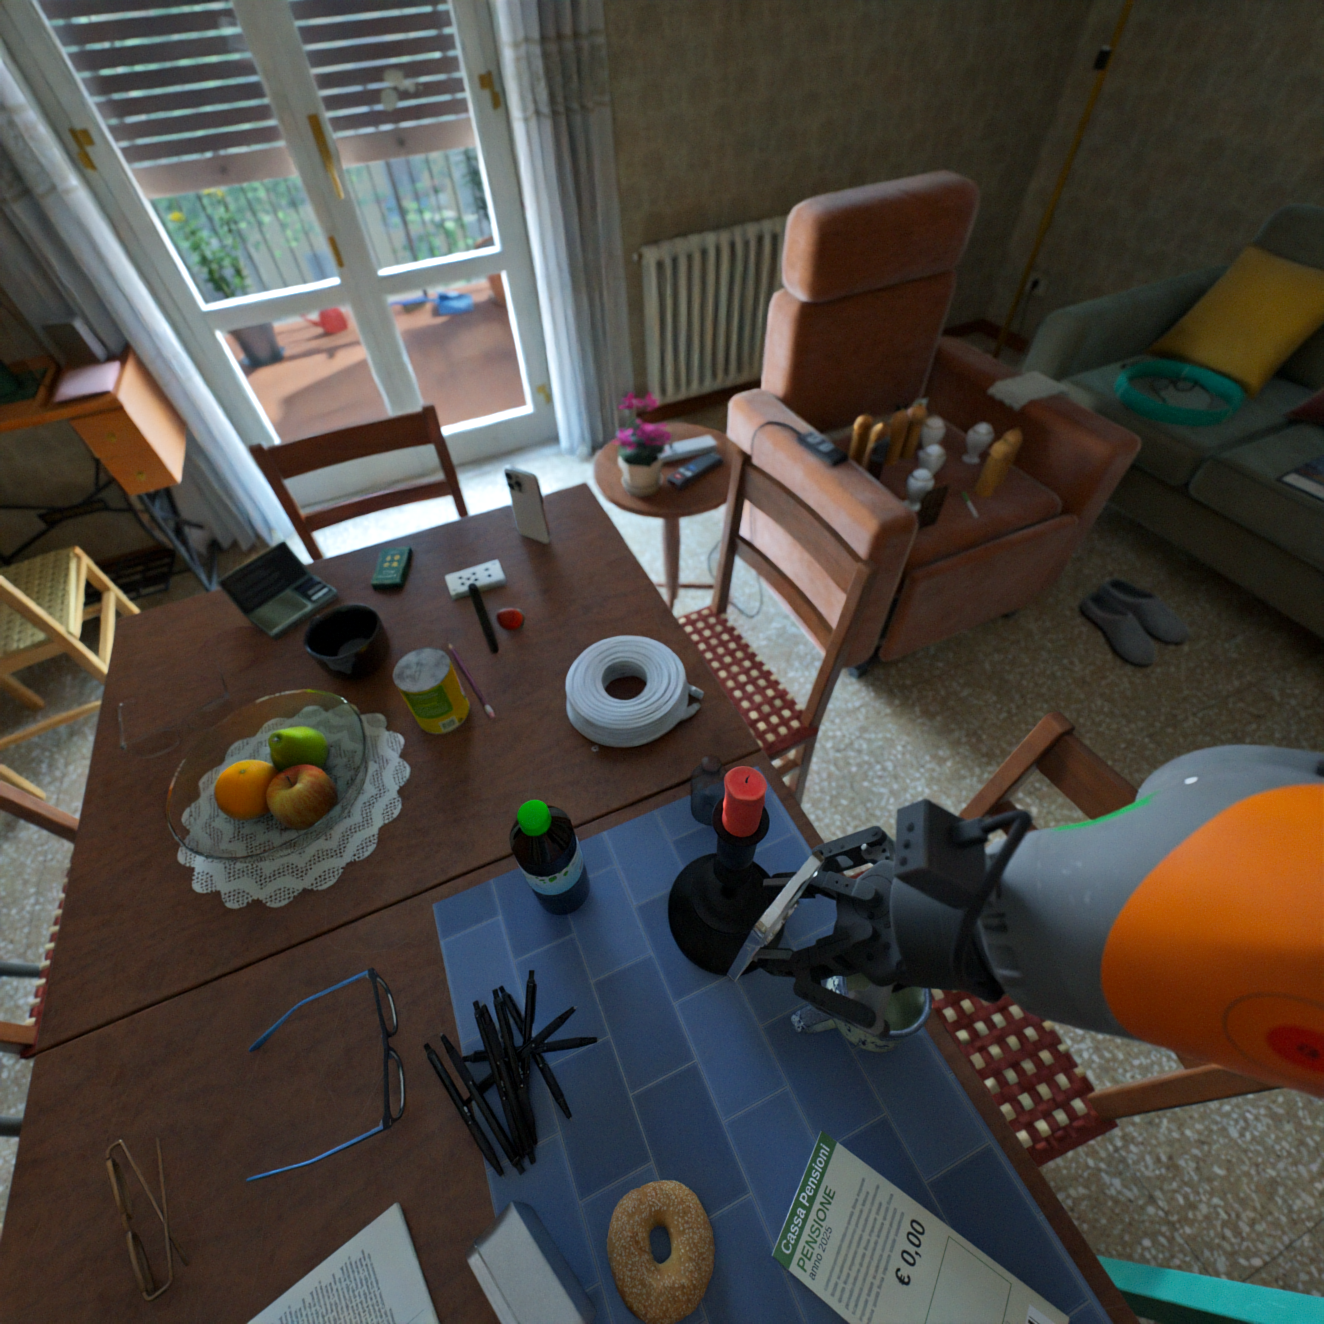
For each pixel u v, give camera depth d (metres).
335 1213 0.561
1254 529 1.720
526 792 0.823
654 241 2.330
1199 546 1.891
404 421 1.348
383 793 0.833
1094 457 1.541
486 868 0.760
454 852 0.775
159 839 0.810
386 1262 0.533
